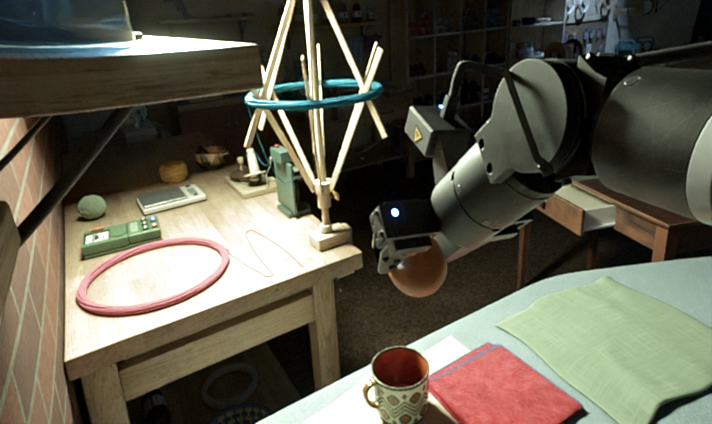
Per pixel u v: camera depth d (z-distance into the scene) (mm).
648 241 1716
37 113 217
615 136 227
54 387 772
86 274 1183
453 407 674
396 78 4830
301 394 2035
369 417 680
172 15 3705
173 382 1802
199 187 1751
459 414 663
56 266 1095
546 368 751
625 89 230
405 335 2353
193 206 1572
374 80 4707
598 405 677
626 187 234
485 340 820
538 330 834
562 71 250
